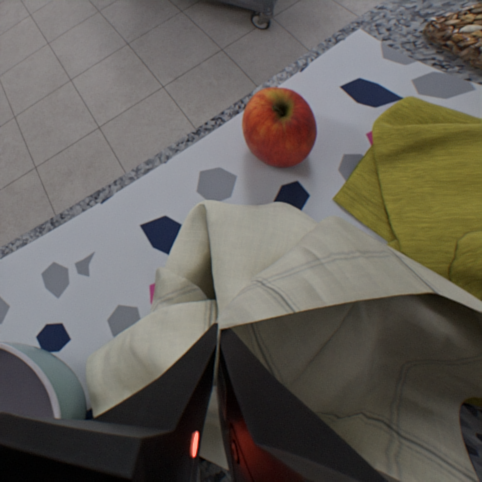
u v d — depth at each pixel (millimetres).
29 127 1664
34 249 365
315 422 50
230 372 69
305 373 153
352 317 155
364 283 140
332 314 151
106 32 1721
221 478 209
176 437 54
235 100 1293
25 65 1857
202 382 73
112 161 1413
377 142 248
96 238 342
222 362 80
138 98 1485
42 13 1994
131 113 1469
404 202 224
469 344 170
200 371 73
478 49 246
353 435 186
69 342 307
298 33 1274
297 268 136
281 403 55
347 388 149
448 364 179
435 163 225
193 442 68
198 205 219
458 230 202
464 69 253
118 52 1635
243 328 145
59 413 201
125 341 209
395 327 166
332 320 150
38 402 282
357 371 149
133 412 61
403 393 187
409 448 183
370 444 186
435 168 224
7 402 290
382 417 186
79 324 311
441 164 223
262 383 62
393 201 228
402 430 185
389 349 180
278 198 282
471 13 258
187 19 1551
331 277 132
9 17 2111
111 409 63
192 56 1458
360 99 276
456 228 203
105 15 1777
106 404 213
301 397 150
